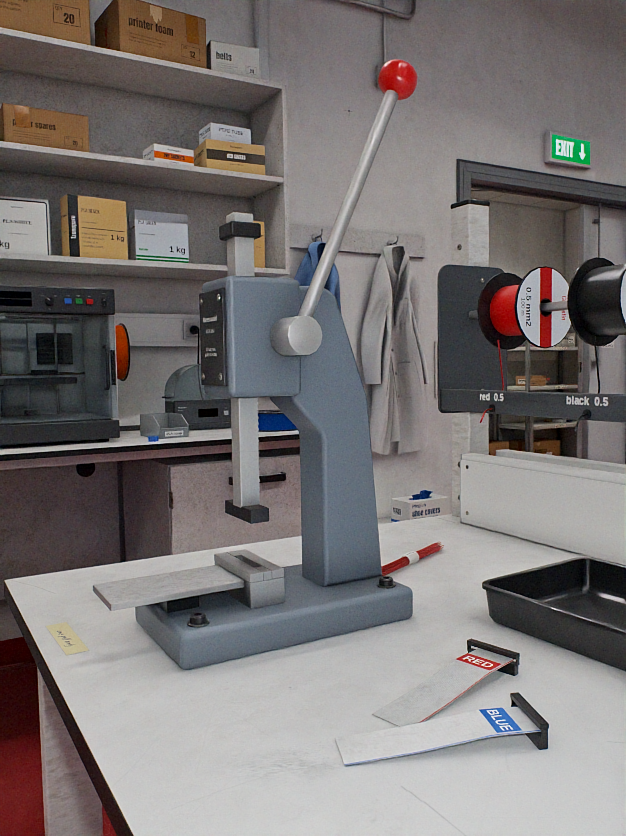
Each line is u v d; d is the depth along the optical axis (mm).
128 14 2575
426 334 3714
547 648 587
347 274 3458
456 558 863
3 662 2780
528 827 362
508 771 411
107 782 407
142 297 2973
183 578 618
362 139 3458
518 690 513
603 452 4593
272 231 3005
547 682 525
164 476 2360
